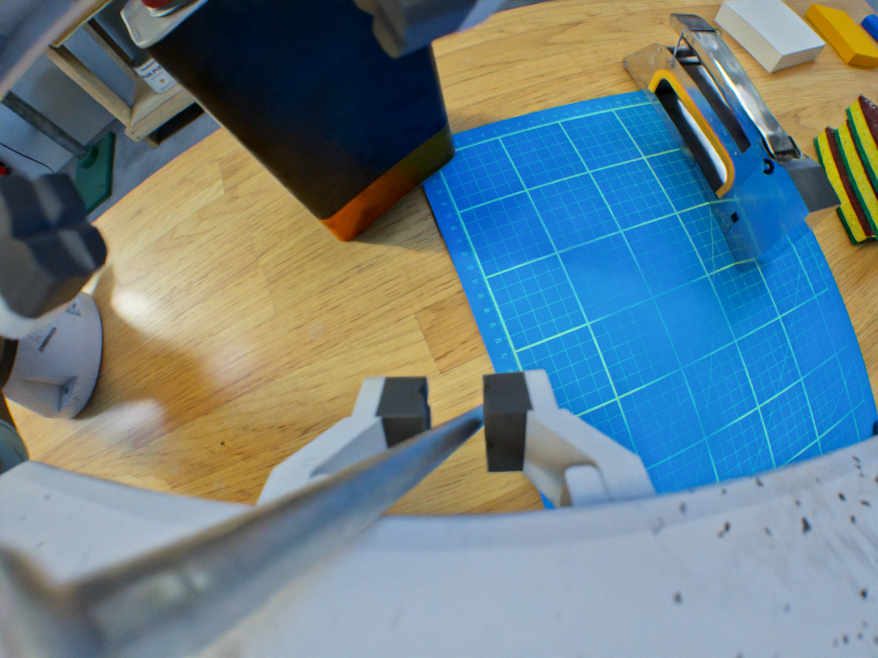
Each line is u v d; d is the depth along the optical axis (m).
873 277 0.231
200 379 0.255
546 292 0.246
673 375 0.230
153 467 0.245
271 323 0.259
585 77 0.283
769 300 0.233
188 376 0.256
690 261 0.243
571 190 0.258
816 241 0.238
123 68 1.207
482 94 0.284
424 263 0.259
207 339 0.261
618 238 0.249
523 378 0.087
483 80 0.287
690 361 0.230
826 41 0.290
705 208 0.250
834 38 0.278
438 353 0.247
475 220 0.258
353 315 0.255
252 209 0.279
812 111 0.267
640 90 0.278
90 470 0.248
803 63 0.281
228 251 0.273
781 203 0.177
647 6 0.302
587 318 0.241
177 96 1.217
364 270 0.261
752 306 0.233
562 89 0.281
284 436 0.243
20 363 0.188
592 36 0.293
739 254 0.232
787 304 0.231
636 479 0.056
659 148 0.261
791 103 0.270
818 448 0.209
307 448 0.068
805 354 0.223
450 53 0.297
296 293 0.262
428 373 0.245
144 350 0.264
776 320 0.230
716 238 0.245
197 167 0.294
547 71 0.286
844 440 0.207
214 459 0.243
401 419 0.078
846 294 0.231
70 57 0.799
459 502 0.228
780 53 0.250
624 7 0.302
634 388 0.230
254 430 0.245
